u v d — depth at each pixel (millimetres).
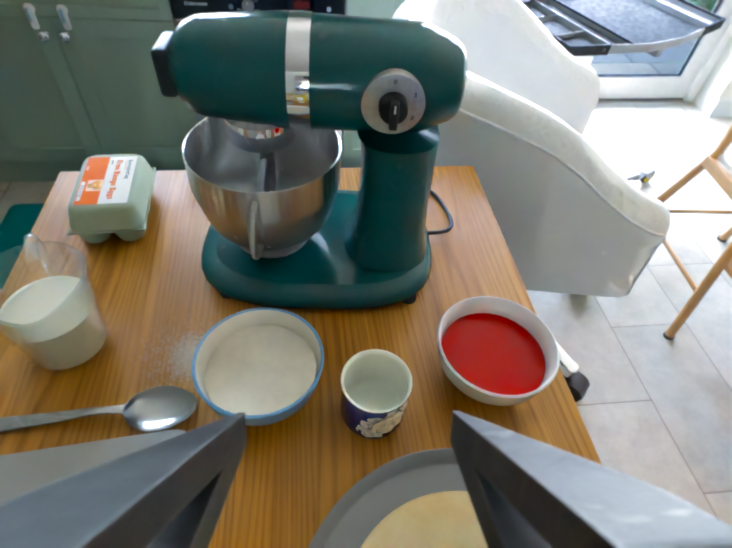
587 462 98
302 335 622
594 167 1025
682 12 2058
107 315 678
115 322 671
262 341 613
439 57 526
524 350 633
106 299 696
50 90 1895
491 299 655
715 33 2854
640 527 72
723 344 1867
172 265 746
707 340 1875
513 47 1481
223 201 592
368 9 1808
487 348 631
